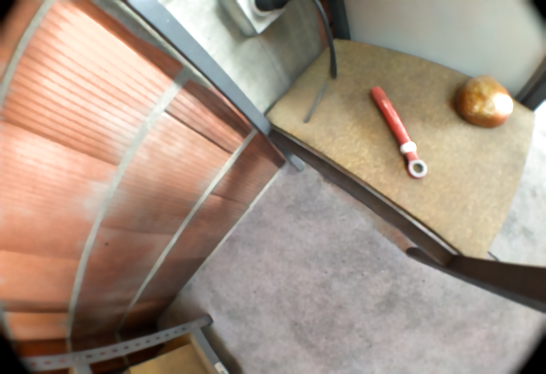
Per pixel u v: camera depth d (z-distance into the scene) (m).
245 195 0.648
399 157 0.261
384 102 0.283
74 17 0.118
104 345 0.464
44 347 0.243
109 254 0.370
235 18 0.247
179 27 0.183
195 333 0.525
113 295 0.446
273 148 0.598
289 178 0.687
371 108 0.309
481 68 0.210
